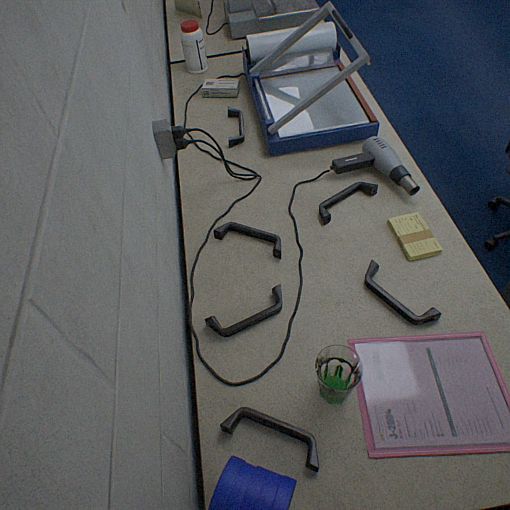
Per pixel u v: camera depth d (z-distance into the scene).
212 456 0.817
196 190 1.299
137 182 0.792
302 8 1.837
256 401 0.877
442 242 1.096
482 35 3.429
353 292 1.023
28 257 0.331
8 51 0.361
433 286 1.015
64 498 0.319
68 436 0.343
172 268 1.015
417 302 0.991
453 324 0.949
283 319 0.992
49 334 0.342
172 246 1.078
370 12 3.861
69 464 0.336
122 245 0.609
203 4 2.189
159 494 0.567
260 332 0.976
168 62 1.986
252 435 0.835
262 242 1.146
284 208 1.219
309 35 1.536
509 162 2.473
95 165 0.549
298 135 1.324
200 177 1.335
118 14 0.913
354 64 1.168
